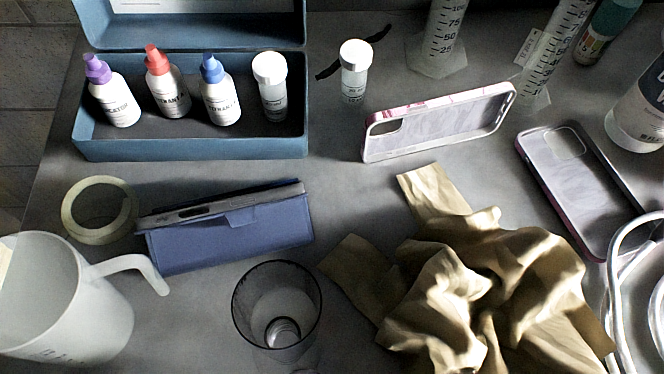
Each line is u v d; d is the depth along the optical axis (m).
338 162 0.553
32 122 0.957
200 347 0.458
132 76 0.596
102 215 0.522
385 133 0.527
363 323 0.468
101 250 0.503
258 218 0.483
